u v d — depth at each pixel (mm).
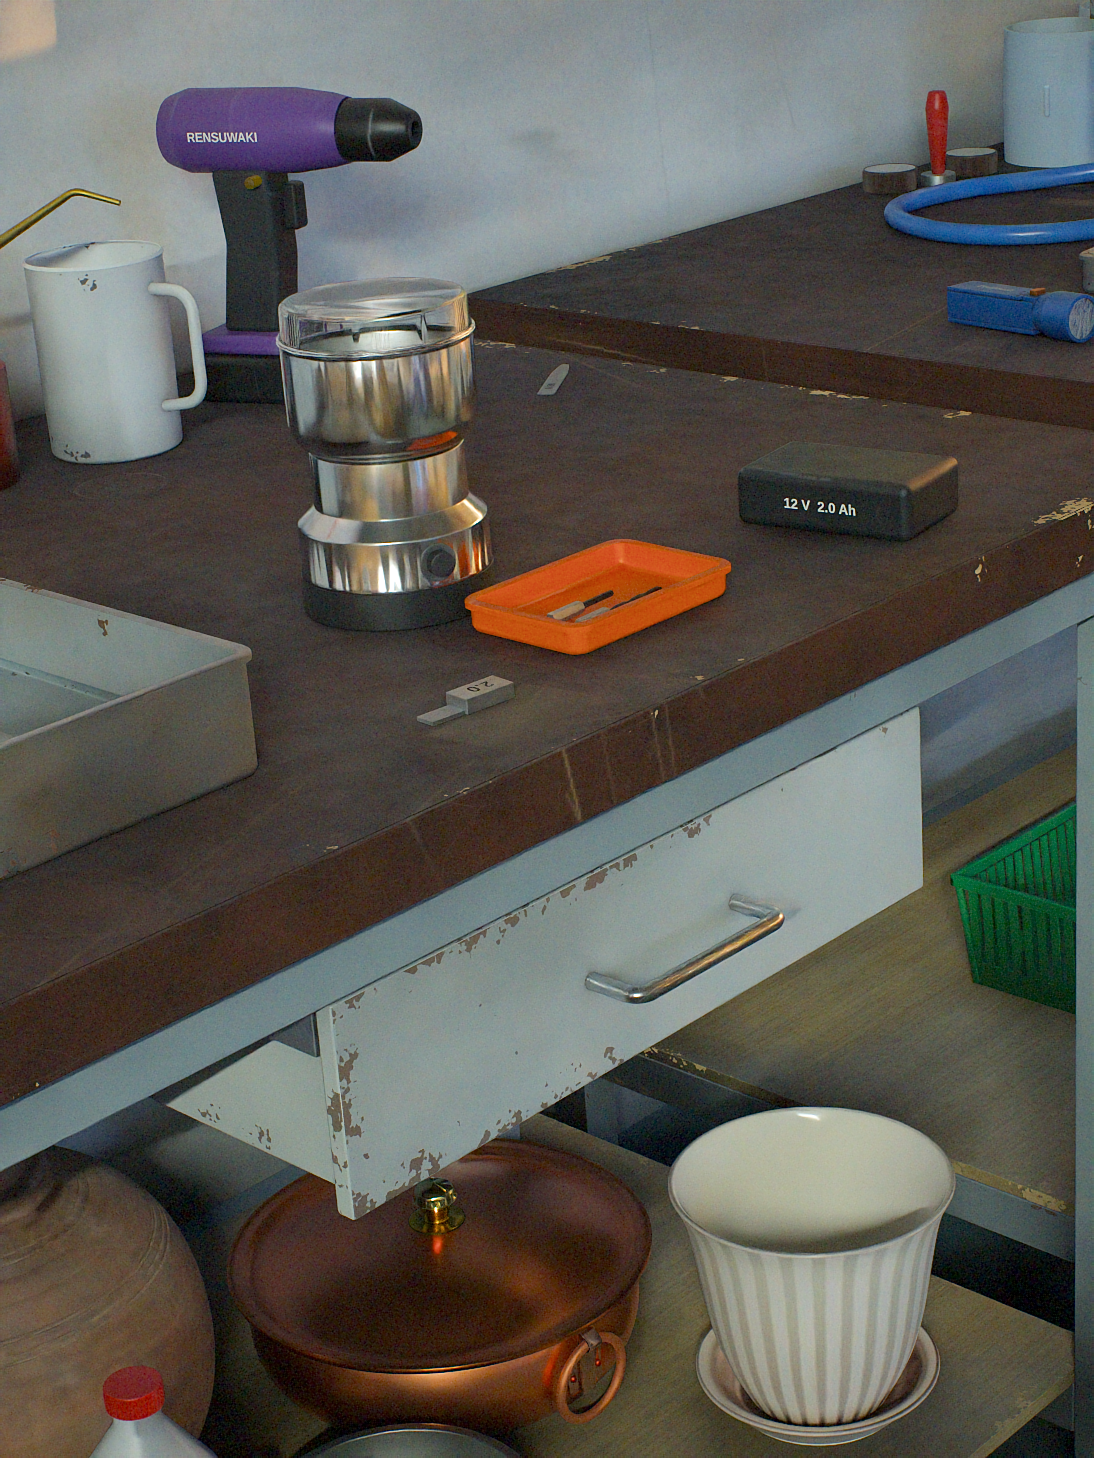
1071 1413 1850
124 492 1678
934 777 2854
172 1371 1680
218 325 2011
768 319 2005
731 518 1536
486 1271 1812
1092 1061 1738
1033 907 2289
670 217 2361
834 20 2472
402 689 1308
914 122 2593
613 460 1669
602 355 2068
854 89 2514
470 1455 1712
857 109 2524
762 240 2288
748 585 1421
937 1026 2313
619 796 1256
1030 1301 2265
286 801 1183
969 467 1600
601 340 2064
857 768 1433
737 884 1375
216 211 1988
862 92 2524
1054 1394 1825
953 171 2479
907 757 1466
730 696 1302
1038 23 2572
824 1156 1850
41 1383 1612
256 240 1838
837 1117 1846
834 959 2447
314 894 1121
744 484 1512
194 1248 2060
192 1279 1732
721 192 2404
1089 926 1705
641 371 1881
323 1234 1875
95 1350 1633
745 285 2123
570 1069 1306
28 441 1815
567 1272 1821
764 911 1357
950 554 1446
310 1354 1760
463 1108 1253
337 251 2083
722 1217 1833
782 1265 1690
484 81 2162
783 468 1505
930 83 2599
